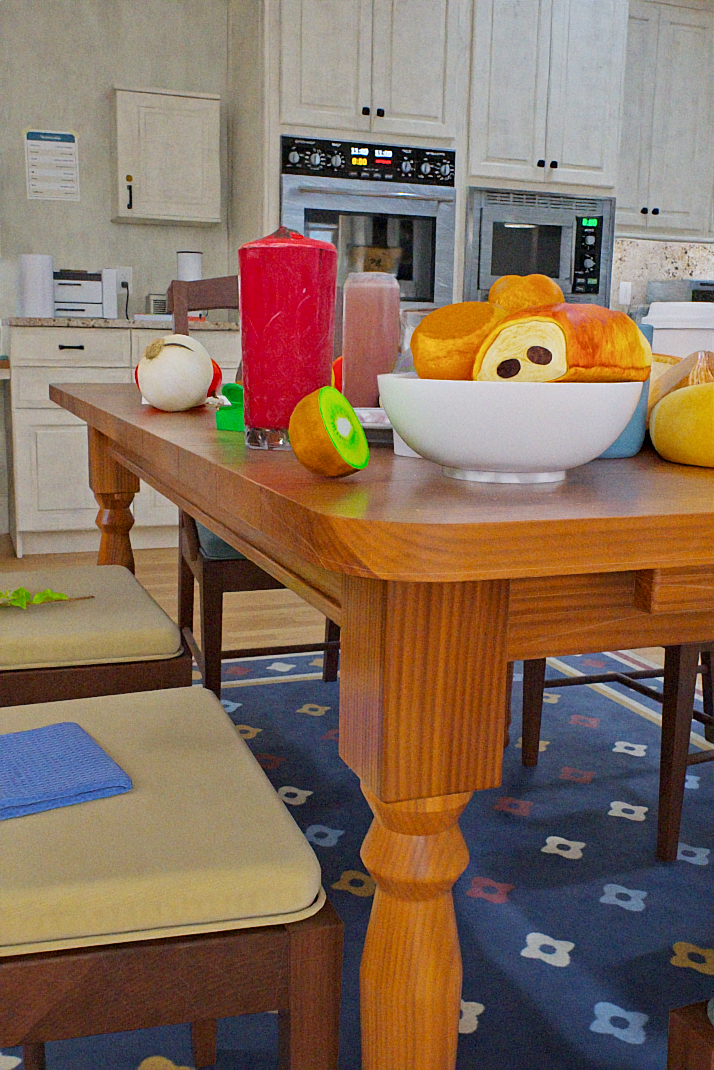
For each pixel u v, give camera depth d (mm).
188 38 4560
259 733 2307
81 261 4561
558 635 671
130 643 1382
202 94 4395
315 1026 779
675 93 5047
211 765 947
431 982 660
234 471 671
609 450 788
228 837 810
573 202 4646
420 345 659
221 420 982
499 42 4397
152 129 4357
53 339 4005
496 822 1898
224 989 758
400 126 4307
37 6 4332
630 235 5096
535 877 1704
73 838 804
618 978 1436
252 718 2398
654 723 2415
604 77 4594
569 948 1505
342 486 610
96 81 4460
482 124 4434
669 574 596
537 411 590
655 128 5040
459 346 644
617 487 629
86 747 947
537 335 588
